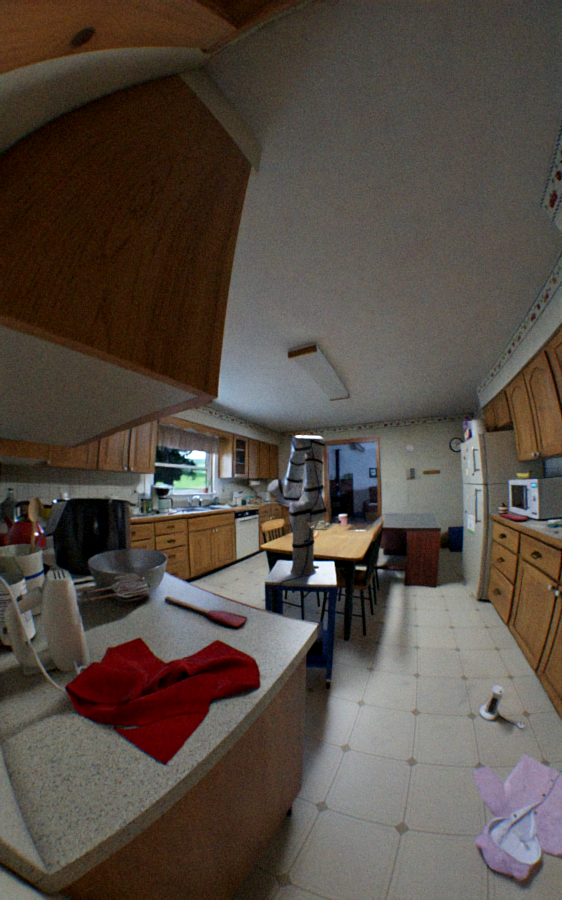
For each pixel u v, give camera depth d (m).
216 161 0.248
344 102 0.254
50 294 0.103
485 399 2.176
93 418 0.320
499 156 0.266
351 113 0.288
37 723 0.104
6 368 0.131
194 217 0.224
